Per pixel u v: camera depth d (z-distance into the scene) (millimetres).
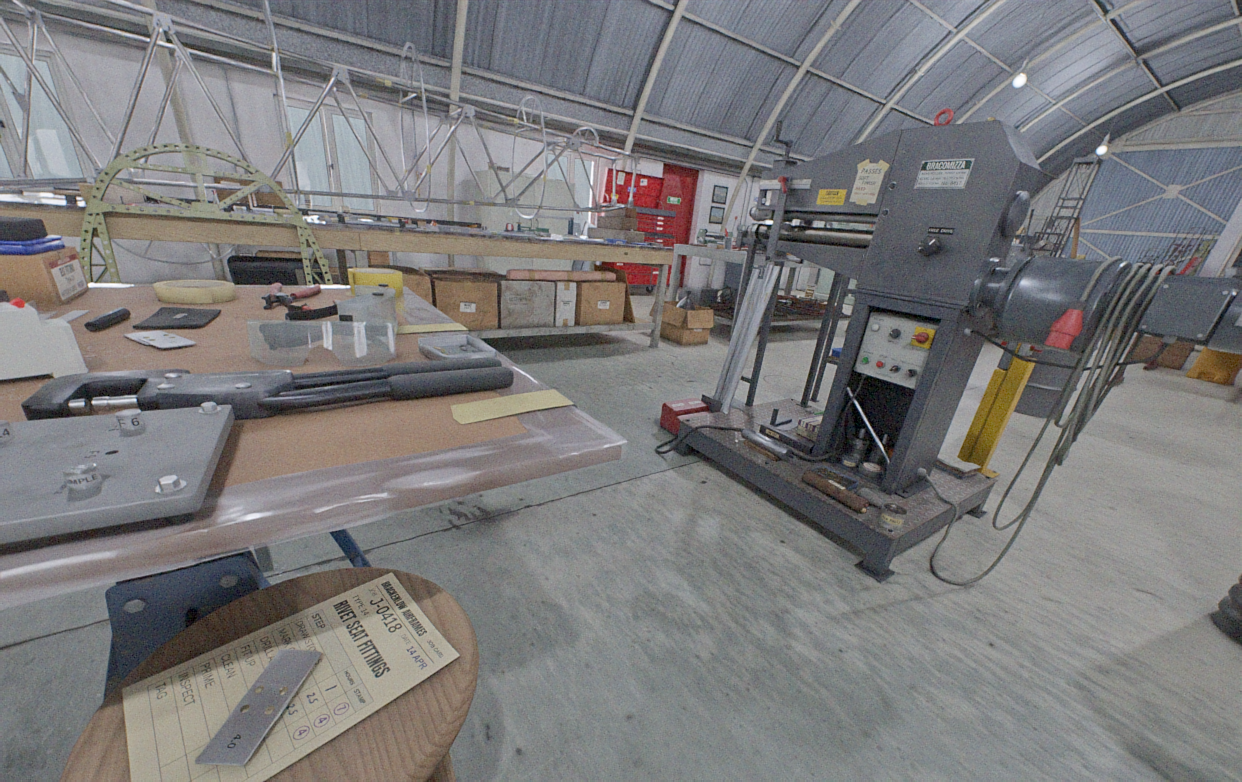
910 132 1492
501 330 3331
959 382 1671
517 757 920
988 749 1023
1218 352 4980
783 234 1983
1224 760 1049
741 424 2233
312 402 417
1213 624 1465
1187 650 1351
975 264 1405
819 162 1751
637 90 6170
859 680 1156
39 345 430
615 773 909
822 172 1748
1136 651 1330
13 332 415
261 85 4693
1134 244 12330
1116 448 2865
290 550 1396
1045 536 1854
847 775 945
